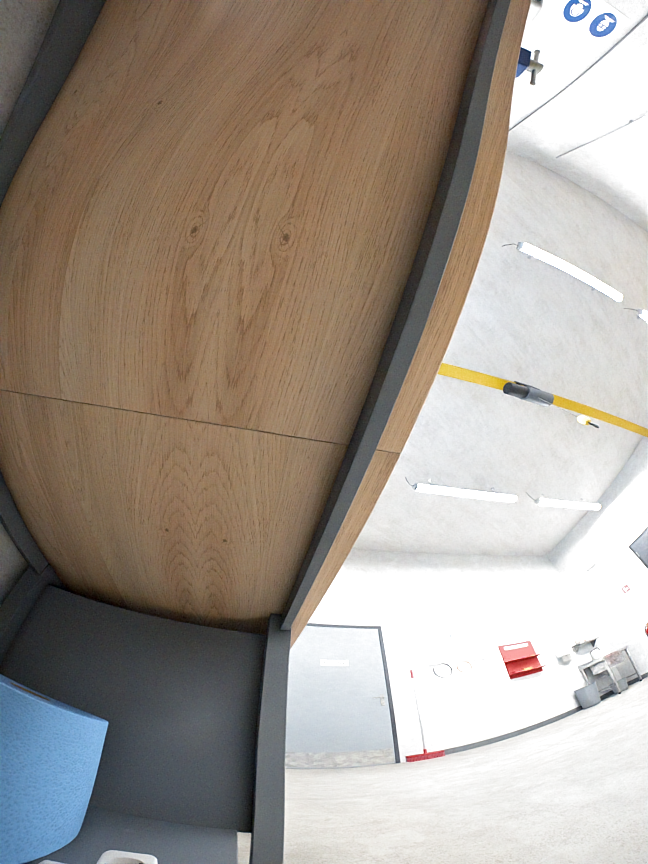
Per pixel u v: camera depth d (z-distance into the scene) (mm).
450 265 278
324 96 141
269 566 530
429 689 2431
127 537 495
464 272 282
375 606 3657
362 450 342
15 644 340
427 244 239
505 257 2538
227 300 298
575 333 2951
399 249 271
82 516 469
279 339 324
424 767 995
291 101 146
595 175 1394
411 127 173
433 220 229
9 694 117
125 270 270
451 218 212
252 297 298
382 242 267
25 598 446
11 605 406
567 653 2730
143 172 198
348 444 395
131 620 549
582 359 3123
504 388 2682
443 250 231
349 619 3389
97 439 385
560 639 3119
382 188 231
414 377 349
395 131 180
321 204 243
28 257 237
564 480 4140
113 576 575
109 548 516
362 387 355
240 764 253
